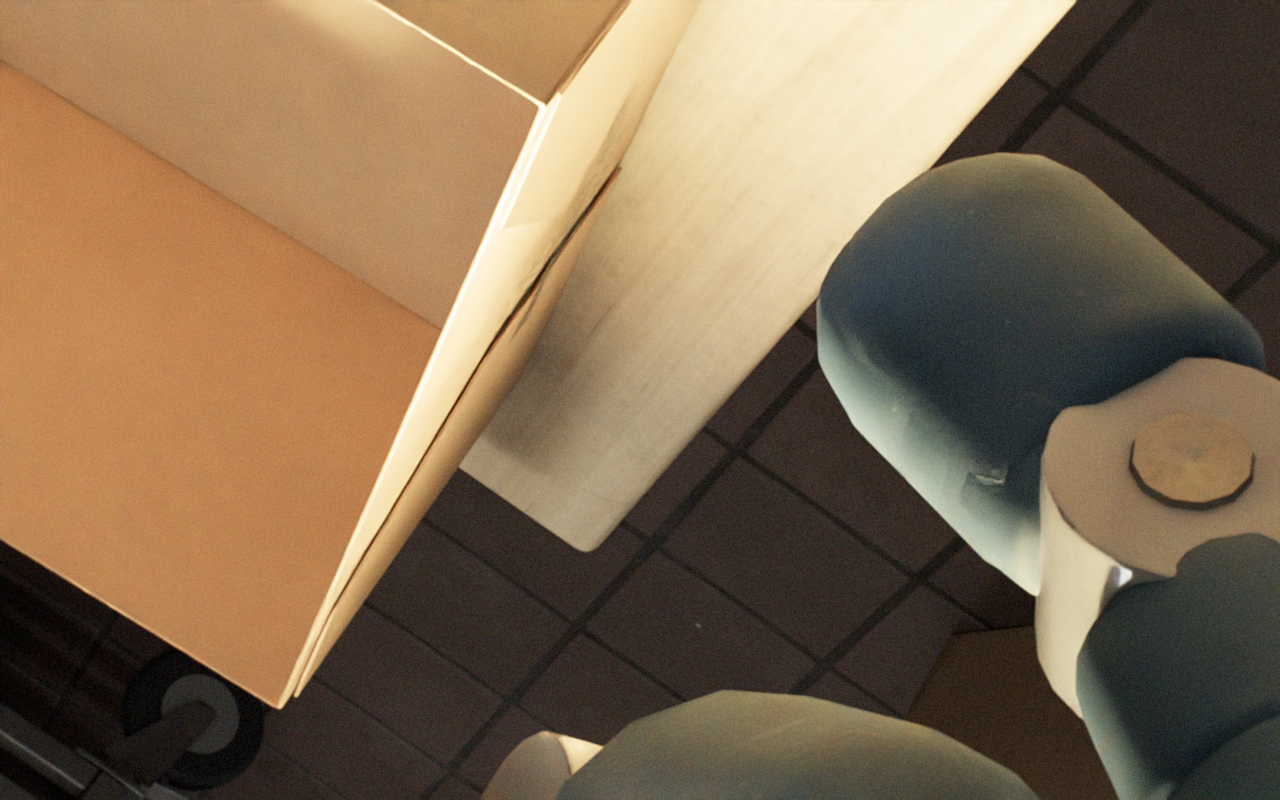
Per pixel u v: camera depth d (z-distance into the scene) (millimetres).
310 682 2722
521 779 143
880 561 2220
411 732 2703
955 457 179
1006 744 2099
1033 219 181
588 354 657
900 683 2315
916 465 183
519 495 706
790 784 119
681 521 2298
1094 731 170
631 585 2387
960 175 184
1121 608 168
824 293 188
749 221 603
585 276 639
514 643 2523
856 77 562
